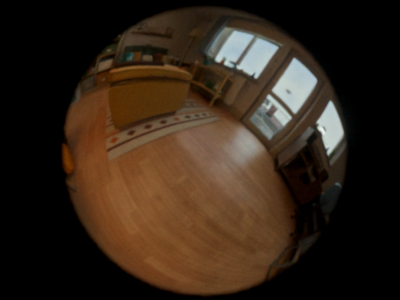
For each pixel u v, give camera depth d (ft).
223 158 2.310
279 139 4.238
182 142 2.025
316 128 1.736
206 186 1.610
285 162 2.906
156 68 0.937
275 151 4.183
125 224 0.554
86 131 0.646
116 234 0.327
